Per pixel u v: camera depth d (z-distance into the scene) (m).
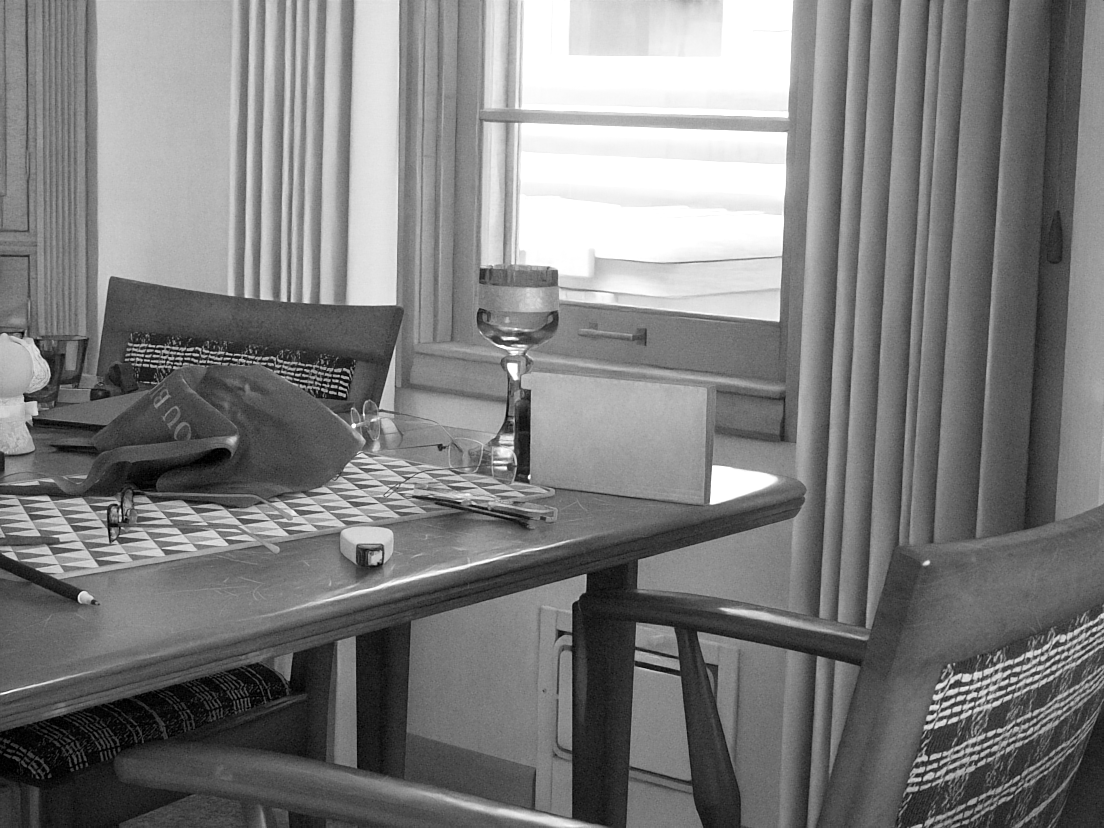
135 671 1.374
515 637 3.304
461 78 3.349
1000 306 2.574
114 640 1.394
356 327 2.477
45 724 2.182
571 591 3.224
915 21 2.625
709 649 3.060
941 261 2.631
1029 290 2.629
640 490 1.940
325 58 3.240
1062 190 2.663
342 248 3.295
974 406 2.649
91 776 2.144
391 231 3.309
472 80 3.335
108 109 3.794
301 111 3.299
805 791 2.850
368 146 3.238
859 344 2.698
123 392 2.514
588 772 2.046
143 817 3.284
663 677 3.095
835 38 2.711
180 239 3.705
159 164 3.722
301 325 2.545
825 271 2.752
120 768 1.386
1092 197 2.276
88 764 2.159
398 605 1.576
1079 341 2.301
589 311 3.232
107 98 3.792
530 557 1.699
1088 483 2.309
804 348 2.749
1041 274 2.692
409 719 3.464
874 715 1.164
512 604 3.301
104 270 3.842
